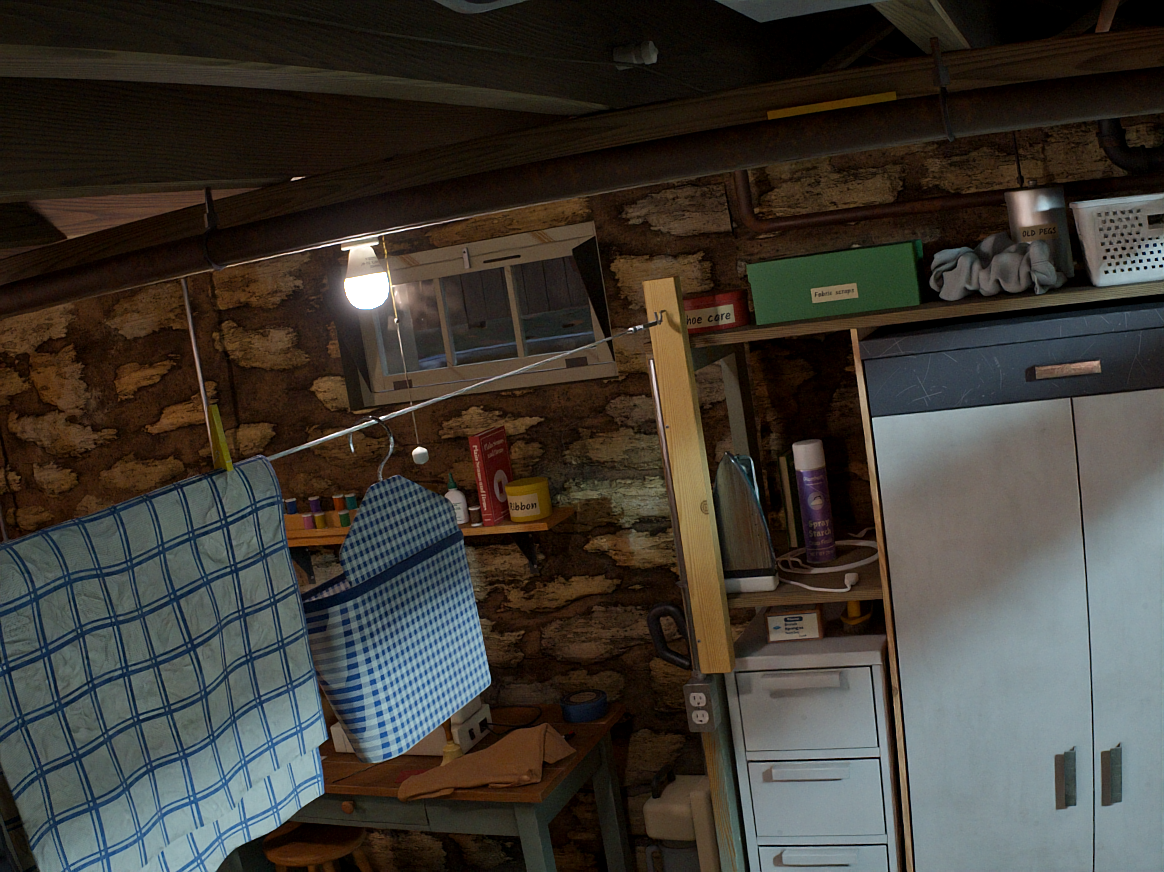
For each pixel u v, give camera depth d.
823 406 3.026
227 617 1.147
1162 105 1.066
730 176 3.001
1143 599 2.203
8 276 1.791
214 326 3.649
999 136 2.757
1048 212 2.467
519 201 1.322
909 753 2.427
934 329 2.324
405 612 1.407
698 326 2.524
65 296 1.581
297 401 3.581
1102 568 2.224
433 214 1.357
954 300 2.355
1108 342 2.151
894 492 2.349
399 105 1.877
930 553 2.344
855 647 2.481
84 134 1.248
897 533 2.361
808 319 2.432
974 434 2.274
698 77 1.752
